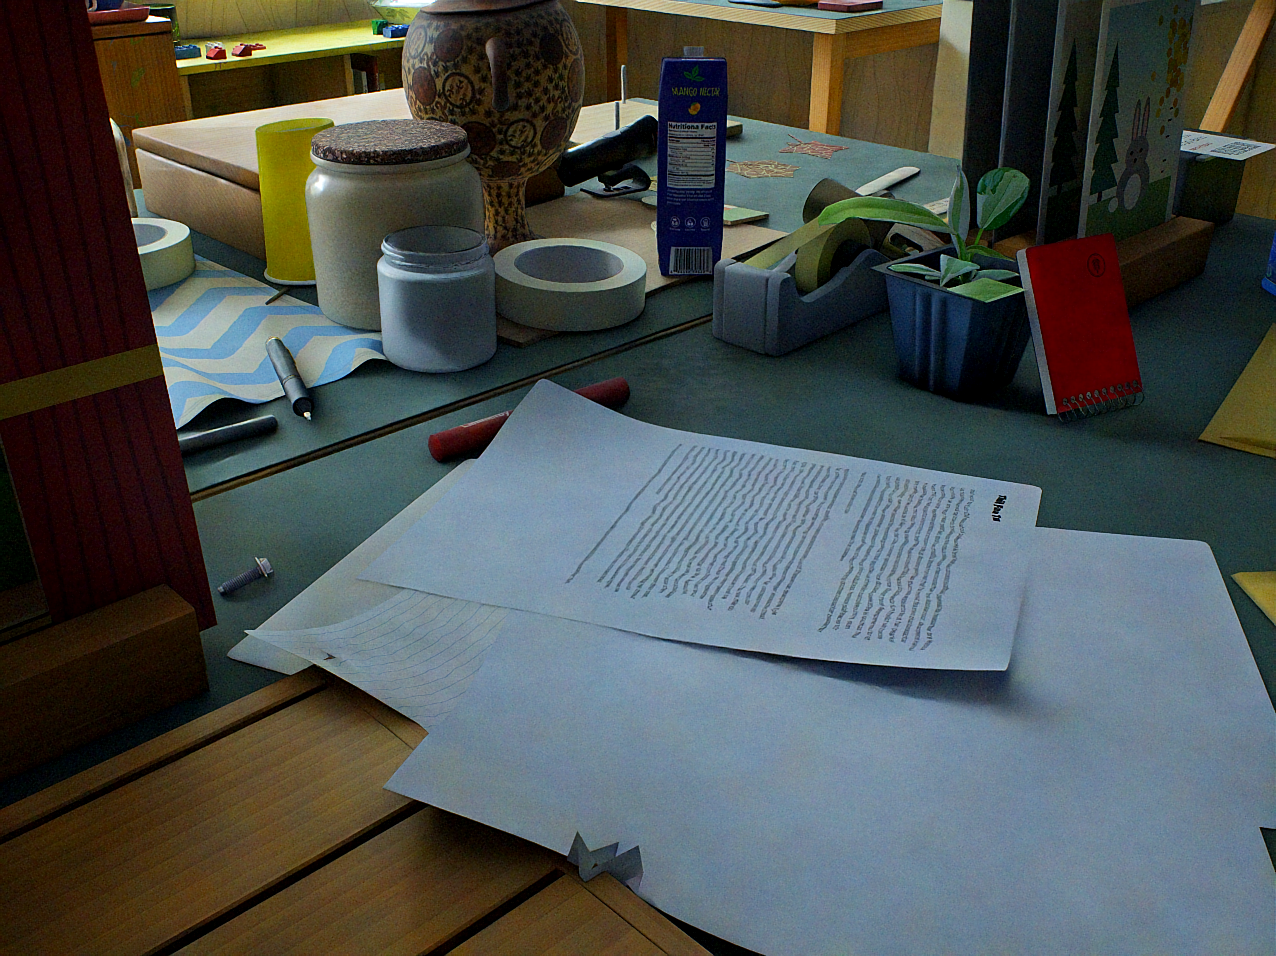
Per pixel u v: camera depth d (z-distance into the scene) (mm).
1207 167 1062
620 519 646
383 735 452
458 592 585
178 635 503
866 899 417
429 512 655
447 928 372
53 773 477
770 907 412
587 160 1168
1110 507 660
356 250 857
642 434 738
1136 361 770
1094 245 759
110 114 2449
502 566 606
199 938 369
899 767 474
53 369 468
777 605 571
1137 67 897
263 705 468
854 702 509
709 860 428
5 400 459
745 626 556
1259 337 880
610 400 769
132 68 2449
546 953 364
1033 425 751
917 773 471
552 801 432
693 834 440
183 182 1106
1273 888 421
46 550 486
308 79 2969
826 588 585
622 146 1184
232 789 427
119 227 470
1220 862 432
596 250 947
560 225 1119
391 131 887
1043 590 587
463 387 806
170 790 426
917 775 470
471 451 723
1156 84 923
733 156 1373
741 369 831
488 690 511
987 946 400
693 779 468
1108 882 424
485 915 378
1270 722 499
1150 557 613
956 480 687
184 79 2597
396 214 844
